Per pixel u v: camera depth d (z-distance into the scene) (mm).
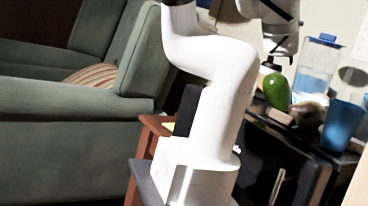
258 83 1068
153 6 1398
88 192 1524
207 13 2009
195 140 624
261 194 757
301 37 1372
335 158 703
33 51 1845
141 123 1541
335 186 701
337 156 719
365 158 661
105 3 1978
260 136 772
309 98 993
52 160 1386
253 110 904
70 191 1475
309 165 668
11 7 2487
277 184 670
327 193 705
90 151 1458
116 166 1553
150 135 1436
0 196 1331
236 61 578
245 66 578
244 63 578
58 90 1318
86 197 1529
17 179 1341
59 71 1934
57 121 1343
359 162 670
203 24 1728
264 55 1519
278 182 669
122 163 1563
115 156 1530
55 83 1342
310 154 697
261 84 1060
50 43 2704
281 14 699
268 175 746
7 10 2481
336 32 1253
